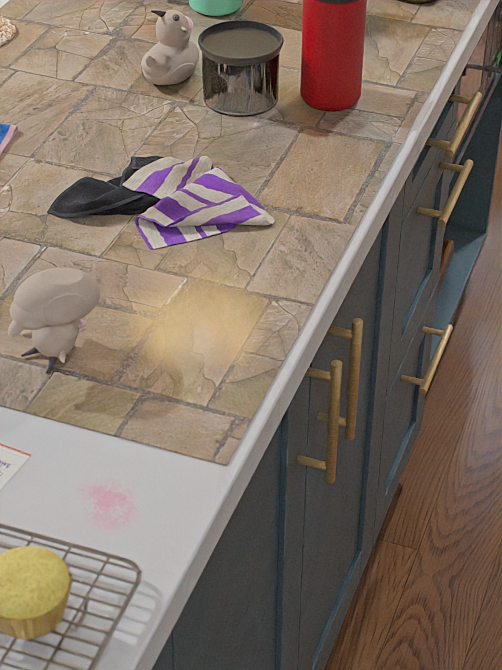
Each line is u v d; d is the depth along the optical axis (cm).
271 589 156.6
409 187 177.7
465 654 214.2
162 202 144.0
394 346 194.2
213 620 134.5
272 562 153.9
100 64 171.6
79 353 127.6
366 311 173.1
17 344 128.6
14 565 99.3
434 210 186.5
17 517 111.6
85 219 144.8
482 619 219.6
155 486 114.5
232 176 151.5
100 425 120.0
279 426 142.5
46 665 98.3
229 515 116.2
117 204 144.2
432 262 211.0
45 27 179.4
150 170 149.2
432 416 257.0
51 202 147.3
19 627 98.1
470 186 277.4
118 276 137.0
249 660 154.0
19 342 128.8
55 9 183.5
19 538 107.5
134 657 100.8
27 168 152.6
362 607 221.3
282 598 160.1
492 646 215.4
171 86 167.3
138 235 142.6
